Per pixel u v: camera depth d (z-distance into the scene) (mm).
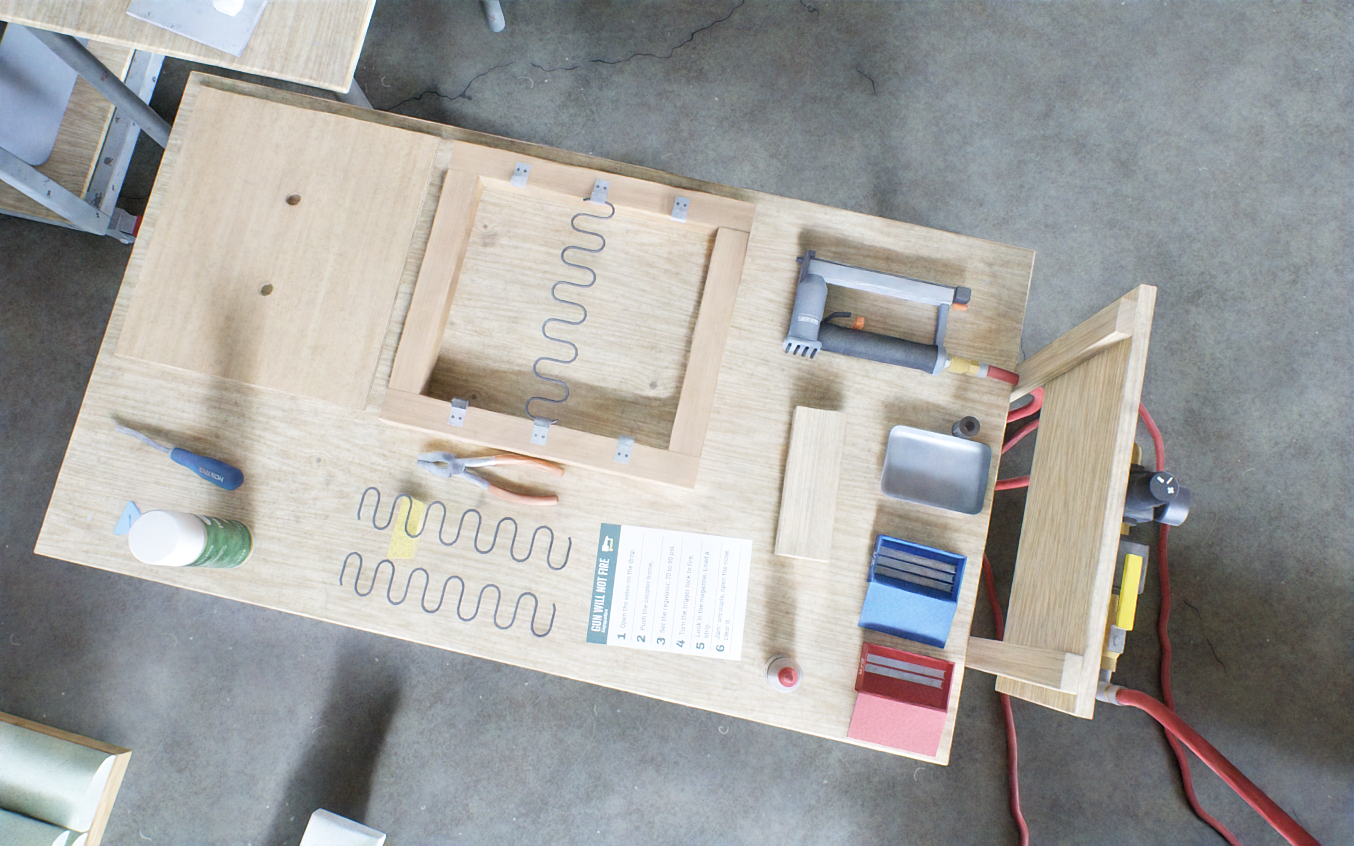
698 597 1362
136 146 2316
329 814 1905
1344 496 2188
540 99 2337
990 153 2318
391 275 1424
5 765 1293
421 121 1476
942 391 1410
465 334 1422
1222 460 2201
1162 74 2351
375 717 2106
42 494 2182
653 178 1462
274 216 1438
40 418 2210
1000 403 1408
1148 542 2171
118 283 2261
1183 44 2364
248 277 1423
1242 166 2314
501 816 2074
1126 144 2322
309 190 1445
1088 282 2267
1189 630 2140
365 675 2121
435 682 2118
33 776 1291
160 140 2034
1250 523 2178
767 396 1409
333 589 1363
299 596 1361
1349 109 2338
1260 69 2354
